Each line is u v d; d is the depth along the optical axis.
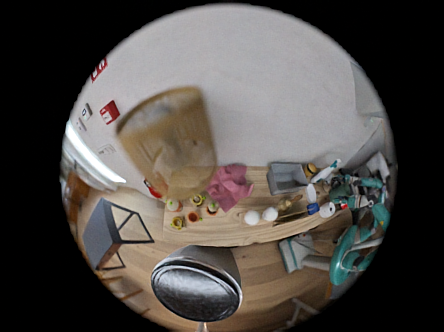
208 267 0.299
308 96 0.228
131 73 0.113
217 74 0.204
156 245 0.962
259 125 0.372
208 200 0.506
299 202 0.511
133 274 0.543
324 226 0.787
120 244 0.417
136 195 1.289
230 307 0.167
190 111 0.113
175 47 0.102
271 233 0.429
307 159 0.564
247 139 0.439
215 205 0.438
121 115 0.231
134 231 0.984
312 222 0.443
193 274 0.263
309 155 0.526
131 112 0.129
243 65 0.179
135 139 0.087
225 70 0.194
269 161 0.585
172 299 0.155
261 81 0.220
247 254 1.024
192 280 0.245
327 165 0.629
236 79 0.220
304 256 0.776
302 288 0.574
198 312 0.129
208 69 0.187
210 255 0.412
